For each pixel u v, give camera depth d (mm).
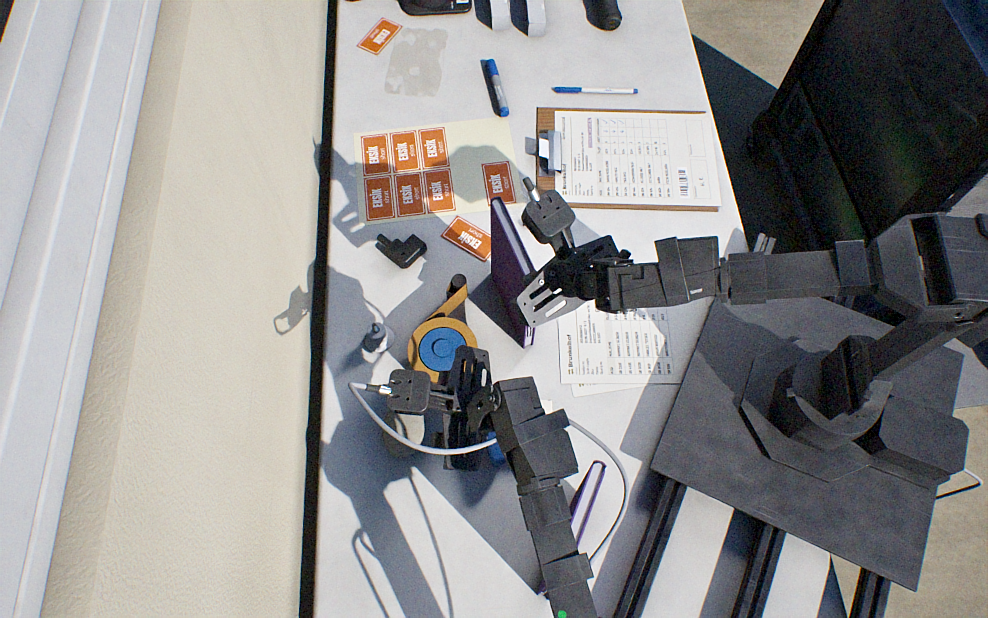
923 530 939
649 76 1346
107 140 585
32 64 520
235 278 793
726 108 2264
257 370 851
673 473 974
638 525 978
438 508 990
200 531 652
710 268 670
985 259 613
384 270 1160
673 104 1315
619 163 1250
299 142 1147
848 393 878
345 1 1440
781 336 1065
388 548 966
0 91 493
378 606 934
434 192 1228
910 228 641
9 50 511
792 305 1088
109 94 593
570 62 1363
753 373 1029
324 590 943
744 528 976
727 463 980
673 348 1095
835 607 931
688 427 1003
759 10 2460
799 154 1923
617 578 948
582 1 1437
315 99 1296
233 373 767
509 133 1285
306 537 1029
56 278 500
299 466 1016
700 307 1126
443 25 1408
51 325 491
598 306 760
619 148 1265
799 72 1869
